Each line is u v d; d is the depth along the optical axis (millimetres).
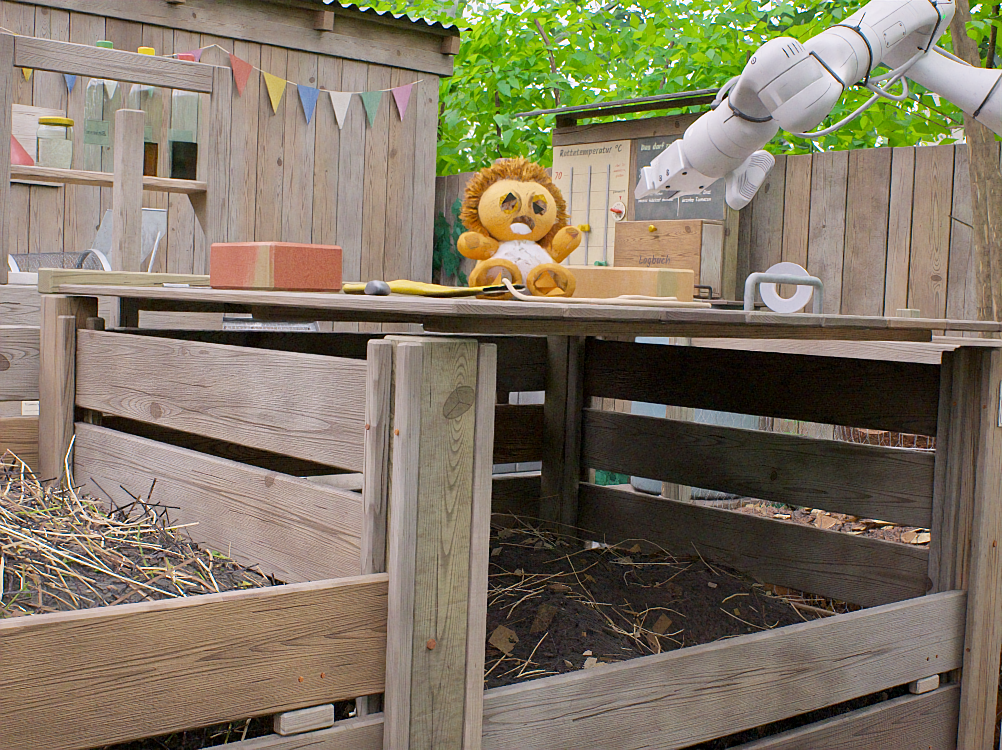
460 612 1278
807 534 2210
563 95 7172
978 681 1941
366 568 1263
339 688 1216
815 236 4700
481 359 1270
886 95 1528
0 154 2364
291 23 5688
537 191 2198
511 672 1710
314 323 5554
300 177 5776
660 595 2050
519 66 6796
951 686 1934
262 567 1515
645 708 1493
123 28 5197
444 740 1276
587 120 6549
